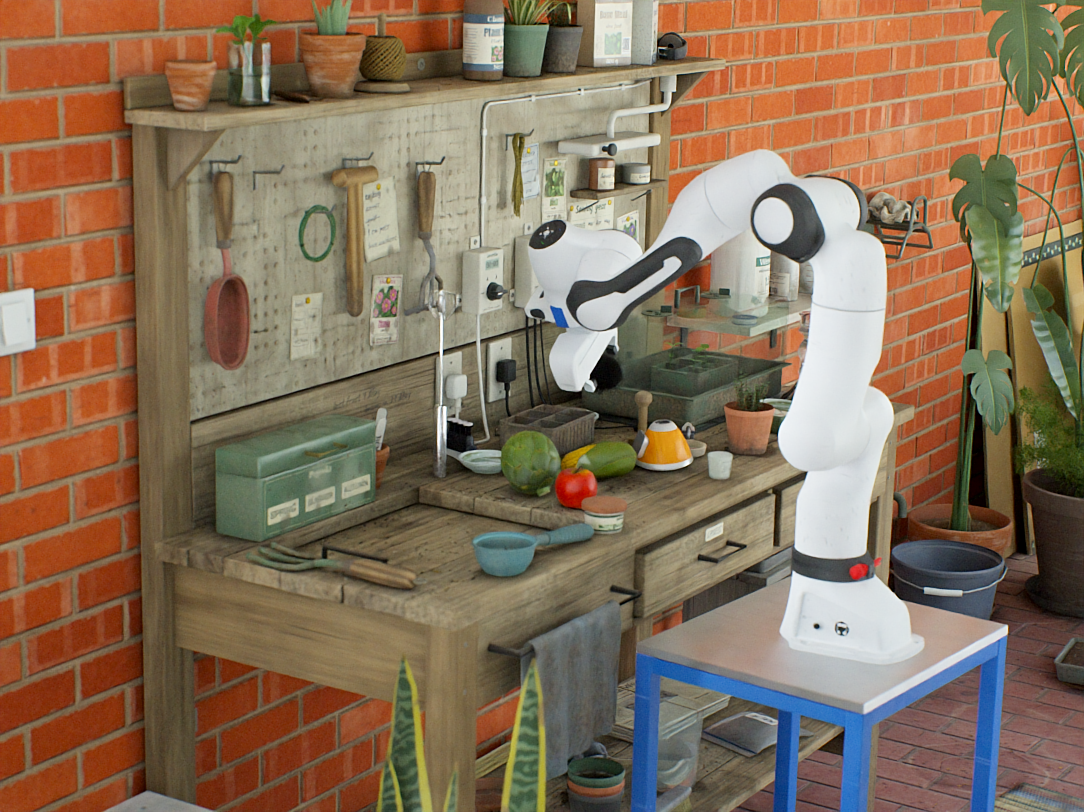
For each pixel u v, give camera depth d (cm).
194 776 347.2
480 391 397.1
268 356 349.3
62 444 318.5
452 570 330.2
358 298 361.4
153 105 321.9
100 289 320.4
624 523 345.9
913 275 575.8
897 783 472.3
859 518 337.9
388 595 308.6
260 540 331.4
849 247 327.6
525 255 404.0
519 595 315.2
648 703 341.0
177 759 343.1
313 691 379.0
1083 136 672.8
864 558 339.5
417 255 379.5
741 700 452.3
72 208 313.2
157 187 320.3
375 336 372.2
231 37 336.6
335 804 389.5
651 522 346.8
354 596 311.7
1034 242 645.3
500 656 318.9
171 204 323.3
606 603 333.7
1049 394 606.5
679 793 390.3
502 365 400.9
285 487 334.5
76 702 329.5
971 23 584.1
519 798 266.4
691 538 360.5
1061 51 552.8
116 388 326.4
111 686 335.1
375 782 399.1
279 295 349.4
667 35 432.2
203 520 339.9
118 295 323.8
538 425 387.9
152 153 319.0
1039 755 489.8
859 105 532.8
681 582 359.8
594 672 331.4
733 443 389.6
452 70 384.1
